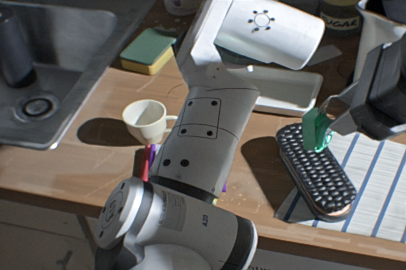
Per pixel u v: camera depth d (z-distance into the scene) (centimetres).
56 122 127.9
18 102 157.3
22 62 155.3
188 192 74.8
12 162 122.4
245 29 79.2
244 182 116.5
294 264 116.2
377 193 113.3
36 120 152.9
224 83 77.1
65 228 132.2
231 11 78.4
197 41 76.9
